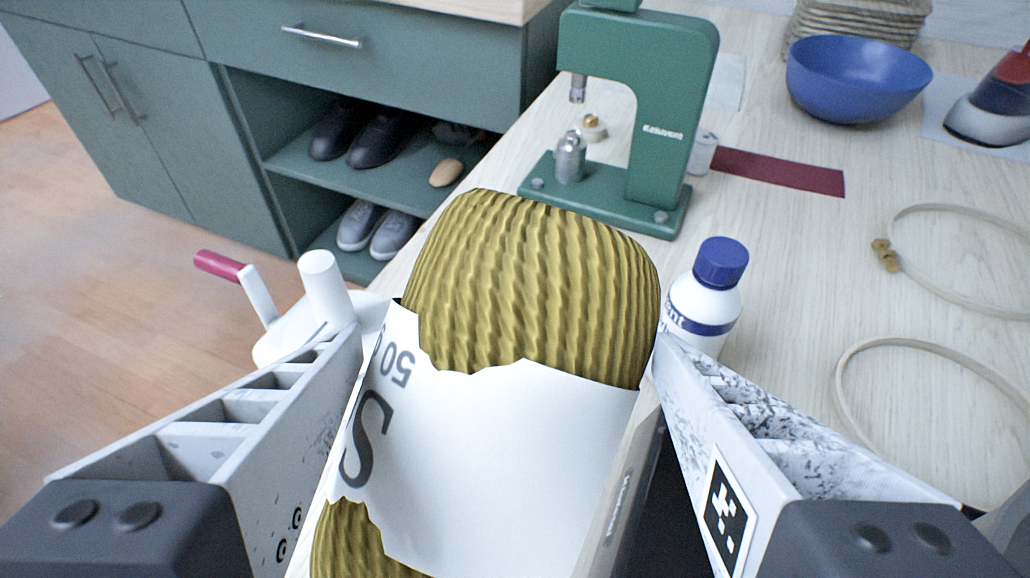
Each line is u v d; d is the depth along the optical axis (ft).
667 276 1.611
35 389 4.156
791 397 1.319
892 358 1.406
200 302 4.810
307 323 1.226
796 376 1.362
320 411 0.340
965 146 2.149
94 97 4.323
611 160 2.051
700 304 1.093
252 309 4.758
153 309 4.745
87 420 3.974
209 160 4.241
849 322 1.491
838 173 2.004
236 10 3.057
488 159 2.046
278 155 4.138
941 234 1.764
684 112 1.500
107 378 4.234
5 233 5.436
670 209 1.739
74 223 5.560
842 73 2.410
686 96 1.467
